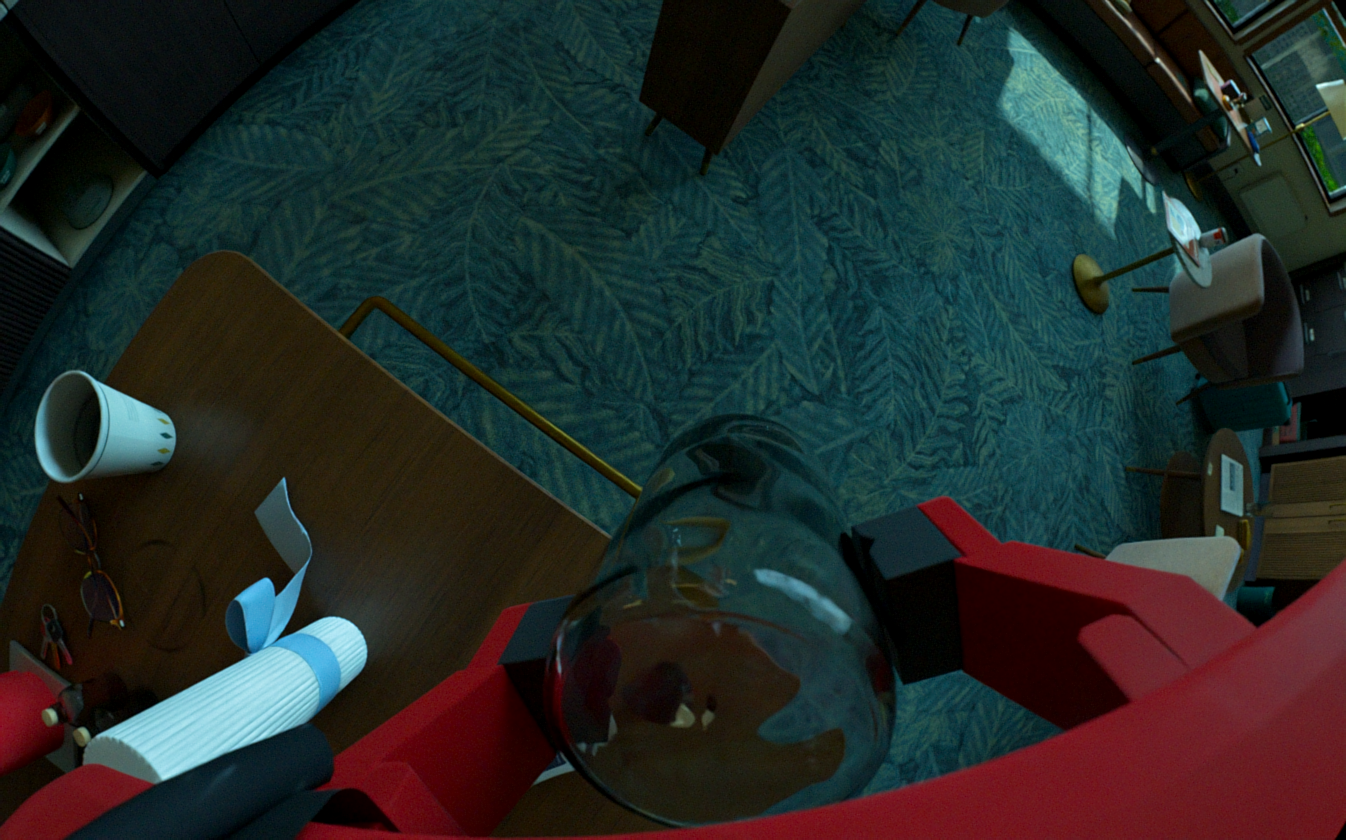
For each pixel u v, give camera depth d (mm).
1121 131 2328
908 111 1816
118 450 283
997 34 2135
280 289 404
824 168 1657
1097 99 2317
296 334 403
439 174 1355
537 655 60
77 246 956
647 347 1416
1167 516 1606
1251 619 2088
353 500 396
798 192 1614
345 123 1310
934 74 1909
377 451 407
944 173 1801
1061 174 2027
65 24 507
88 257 1033
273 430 387
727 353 1467
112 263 1081
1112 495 1786
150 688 321
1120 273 1771
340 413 403
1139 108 2304
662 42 1109
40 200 919
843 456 1504
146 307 1102
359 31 1359
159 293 1117
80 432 290
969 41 2043
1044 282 1850
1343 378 1752
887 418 1559
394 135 1340
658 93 1274
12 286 758
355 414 406
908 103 1826
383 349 1256
